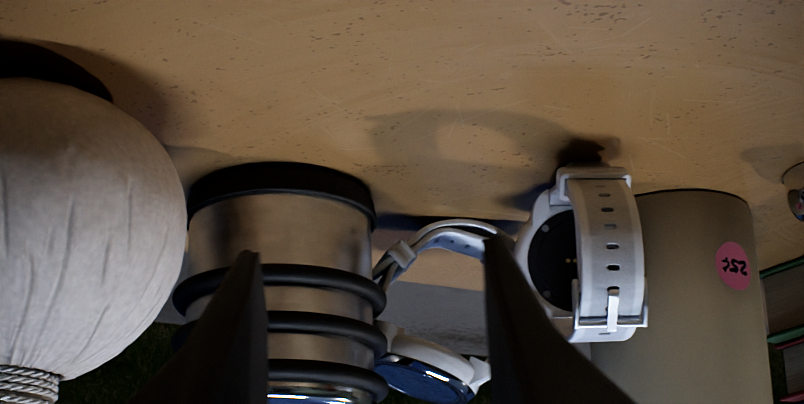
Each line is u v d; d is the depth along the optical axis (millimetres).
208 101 331
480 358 4024
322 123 348
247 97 330
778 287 507
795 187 388
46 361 292
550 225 398
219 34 293
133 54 302
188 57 305
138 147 298
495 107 341
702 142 369
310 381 352
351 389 360
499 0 281
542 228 398
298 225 369
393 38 298
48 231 271
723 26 294
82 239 277
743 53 309
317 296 363
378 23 291
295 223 369
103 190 282
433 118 347
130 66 308
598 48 306
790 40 301
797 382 500
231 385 141
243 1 278
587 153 376
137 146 297
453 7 284
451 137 361
